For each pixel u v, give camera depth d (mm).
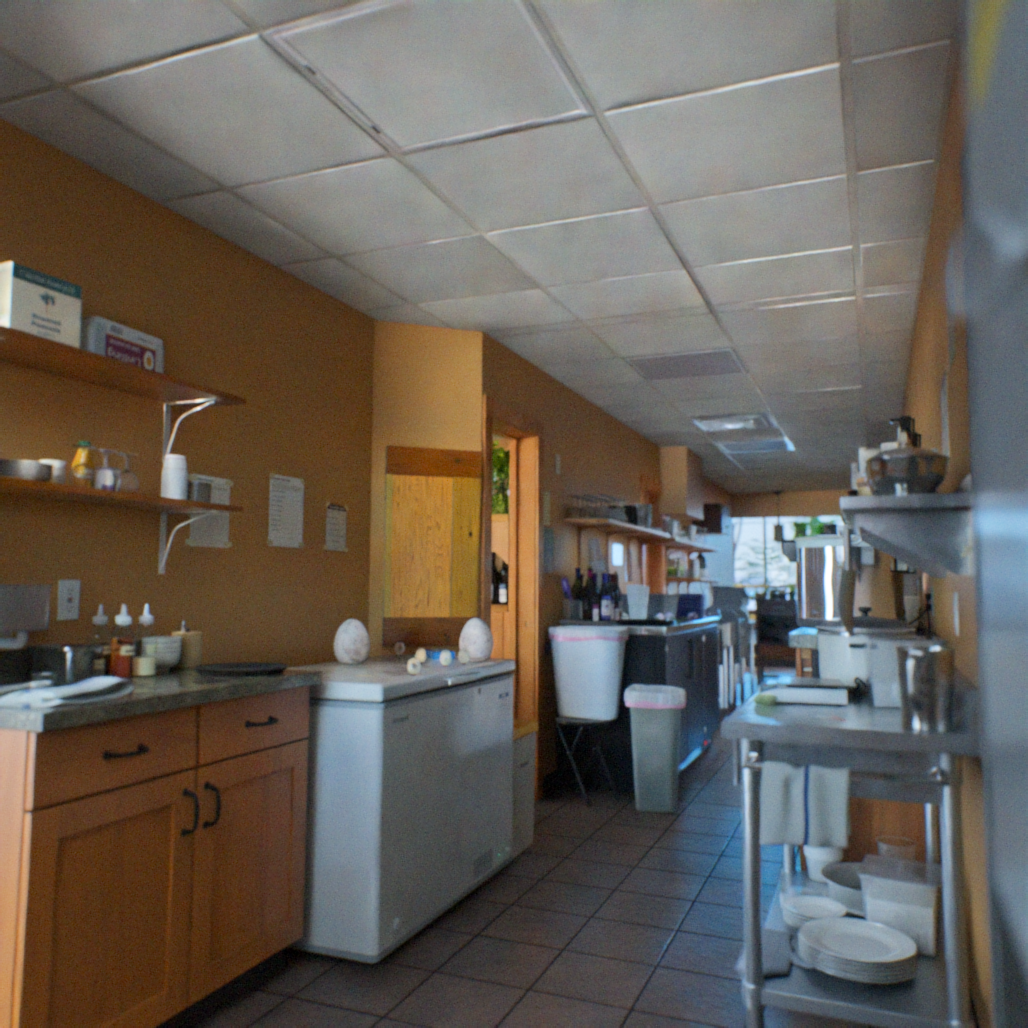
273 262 3426
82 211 2629
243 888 2454
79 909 1957
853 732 1996
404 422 4165
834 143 2487
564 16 1942
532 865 3708
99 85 2225
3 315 2224
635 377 5265
